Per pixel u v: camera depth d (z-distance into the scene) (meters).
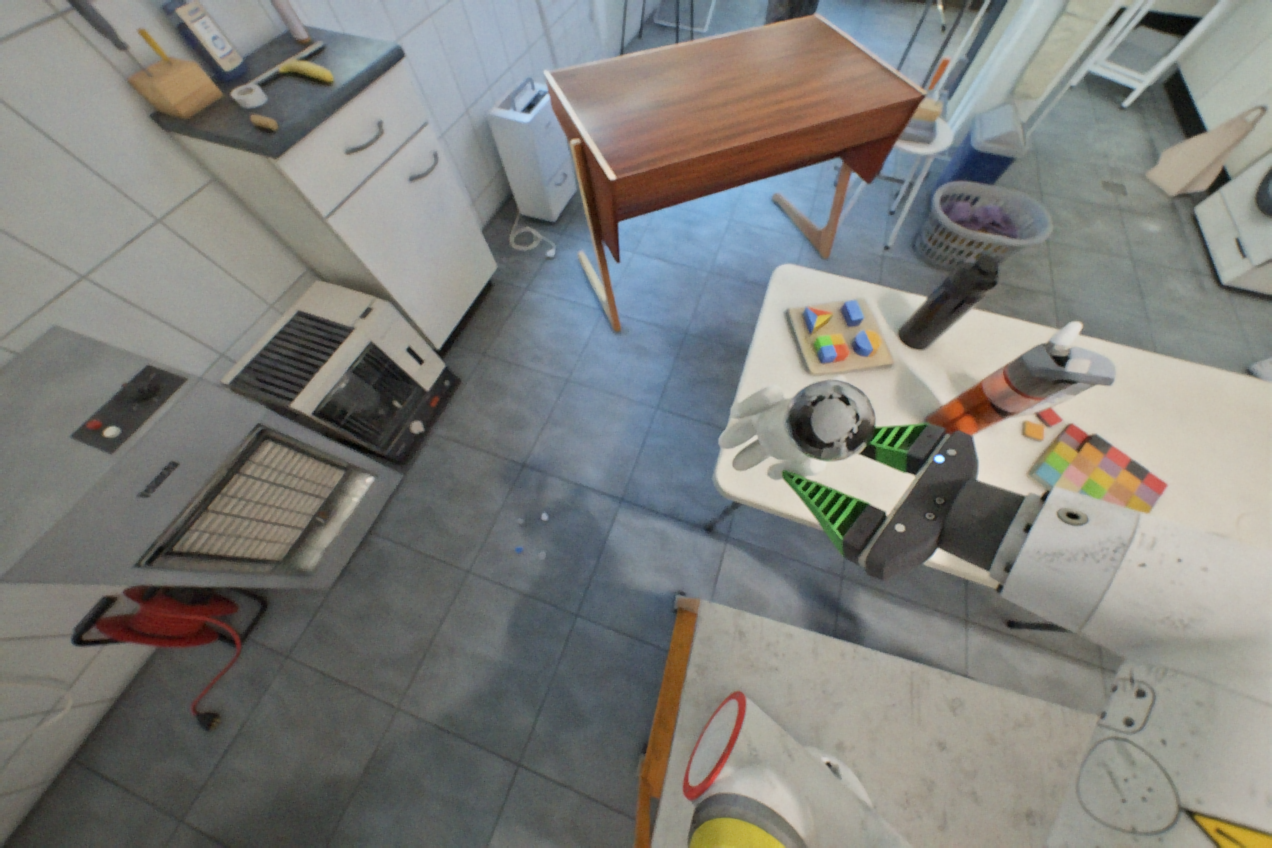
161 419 0.719
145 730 1.107
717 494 1.412
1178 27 2.938
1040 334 0.809
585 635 1.216
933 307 0.706
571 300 1.802
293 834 1.015
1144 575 0.184
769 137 1.137
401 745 1.096
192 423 0.764
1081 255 1.948
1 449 0.688
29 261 0.784
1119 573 0.189
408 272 1.284
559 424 1.529
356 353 1.127
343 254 1.122
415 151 1.177
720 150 1.107
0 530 0.628
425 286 1.369
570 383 1.609
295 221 1.053
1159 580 0.180
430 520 1.365
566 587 1.275
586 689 1.155
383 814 1.033
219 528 0.912
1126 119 2.475
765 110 1.193
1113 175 2.227
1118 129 2.426
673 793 0.518
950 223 1.691
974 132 1.771
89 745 1.092
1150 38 2.413
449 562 1.306
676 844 0.496
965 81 2.047
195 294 1.034
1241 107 2.074
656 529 1.357
